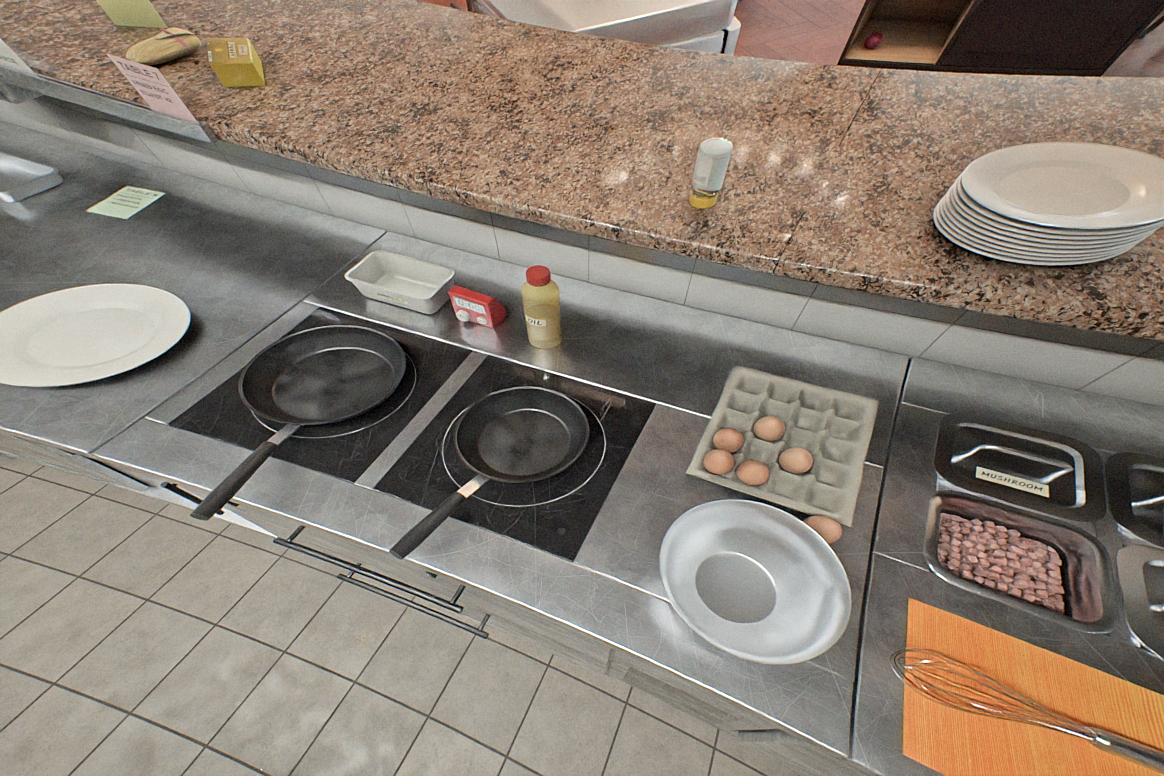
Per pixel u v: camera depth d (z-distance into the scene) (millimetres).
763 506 758
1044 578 825
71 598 1660
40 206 1316
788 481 869
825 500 855
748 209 881
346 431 945
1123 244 743
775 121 1036
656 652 731
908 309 959
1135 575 800
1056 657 740
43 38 1169
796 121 1033
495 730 1433
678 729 1431
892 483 877
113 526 1779
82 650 1581
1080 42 3020
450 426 948
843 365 1026
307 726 1454
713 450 859
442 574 804
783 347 1055
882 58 3315
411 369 1030
